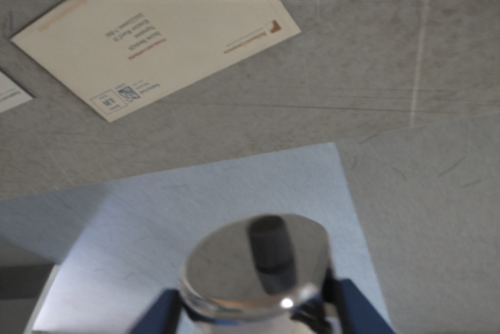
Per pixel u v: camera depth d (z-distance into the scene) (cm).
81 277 279.5
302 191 186.7
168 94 45.1
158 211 212.9
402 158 164.3
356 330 12.7
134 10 38.5
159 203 207.7
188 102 45.7
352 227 201.0
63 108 48.9
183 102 45.8
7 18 41.2
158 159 53.2
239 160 177.5
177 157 52.4
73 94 47.1
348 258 221.0
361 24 36.7
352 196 184.7
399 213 188.8
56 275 267.5
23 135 53.3
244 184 188.5
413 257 212.3
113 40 41.1
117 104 47.0
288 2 36.2
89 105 47.8
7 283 271.5
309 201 191.1
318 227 15.1
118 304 304.1
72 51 42.7
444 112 42.3
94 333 353.4
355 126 45.1
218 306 13.1
